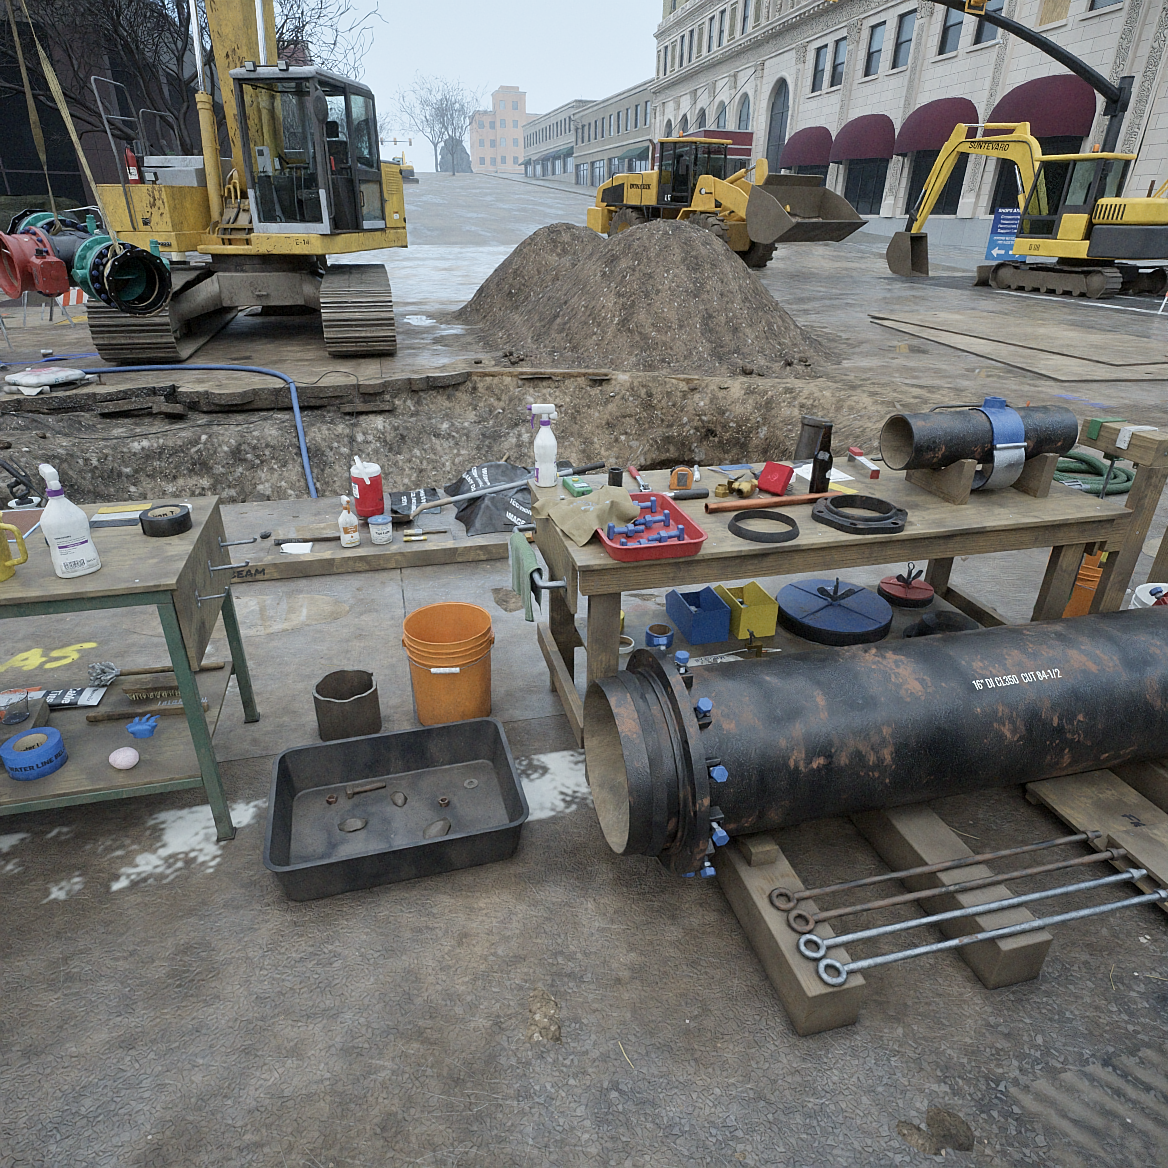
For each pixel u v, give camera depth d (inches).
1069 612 123.99
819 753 72.37
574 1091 62.16
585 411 325.94
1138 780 92.45
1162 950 74.36
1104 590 100.88
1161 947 74.67
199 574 81.36
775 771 71.42
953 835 80.31
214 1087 62.27
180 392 296.03
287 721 106.53
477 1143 58.66
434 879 81.66
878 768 74.05
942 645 81.36
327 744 92.66
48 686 97.09
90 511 88.68
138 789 81.41
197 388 299.88
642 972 71.88
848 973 65.72
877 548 87.74
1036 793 91.33
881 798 76.32
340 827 87.85
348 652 123.11
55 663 119.53
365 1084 62.55
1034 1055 65.04
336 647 124.48
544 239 476.70
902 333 445.34
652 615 113.35
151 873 82.16
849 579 148.56
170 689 94.55
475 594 141.82
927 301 602.51
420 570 151.04
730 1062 64.35
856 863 84.02
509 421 324.41
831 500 91.75
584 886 80.94
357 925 76.38
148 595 72.65
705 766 67.33
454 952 73.68
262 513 178.49
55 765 82.39
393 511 180.18
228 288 382.23
